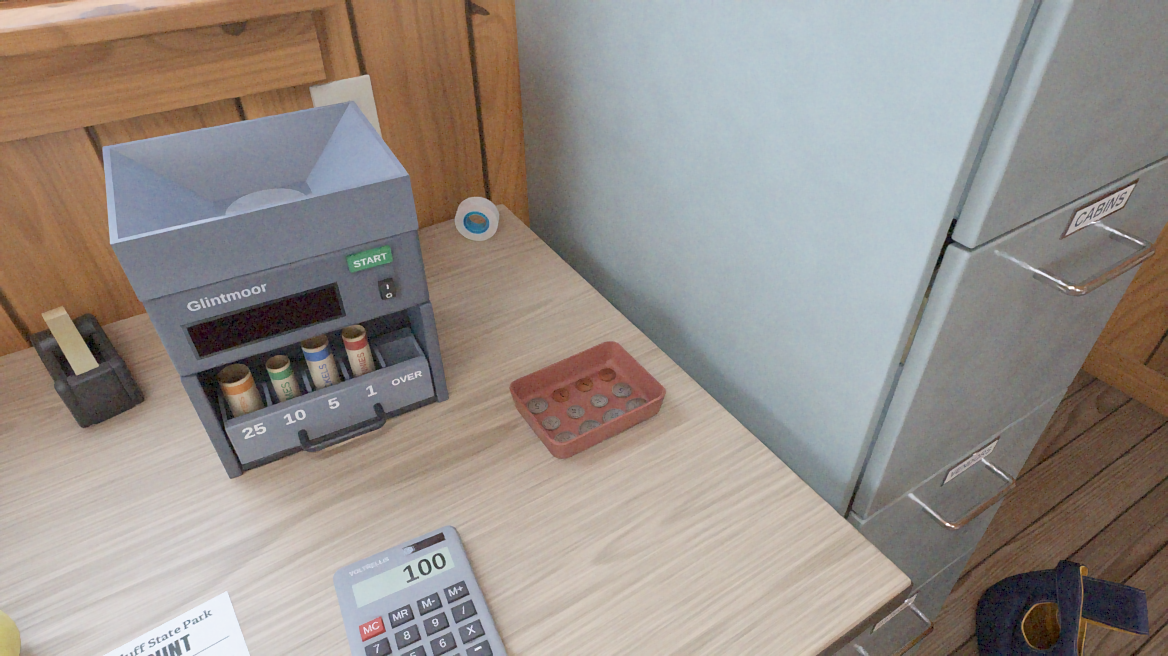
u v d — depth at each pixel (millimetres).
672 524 624
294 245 565
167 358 791
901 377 596
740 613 561
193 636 549
